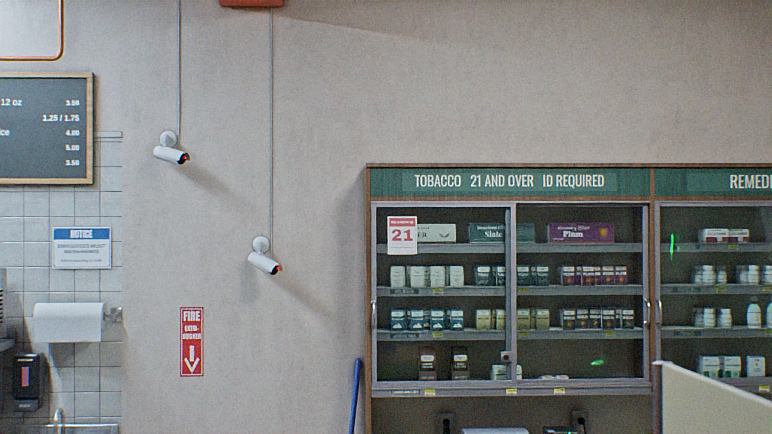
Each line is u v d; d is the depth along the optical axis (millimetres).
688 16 4766
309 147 4662
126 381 4600
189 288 4623
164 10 4639
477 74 4709
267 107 4656
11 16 4603
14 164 4572
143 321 4609
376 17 4689
